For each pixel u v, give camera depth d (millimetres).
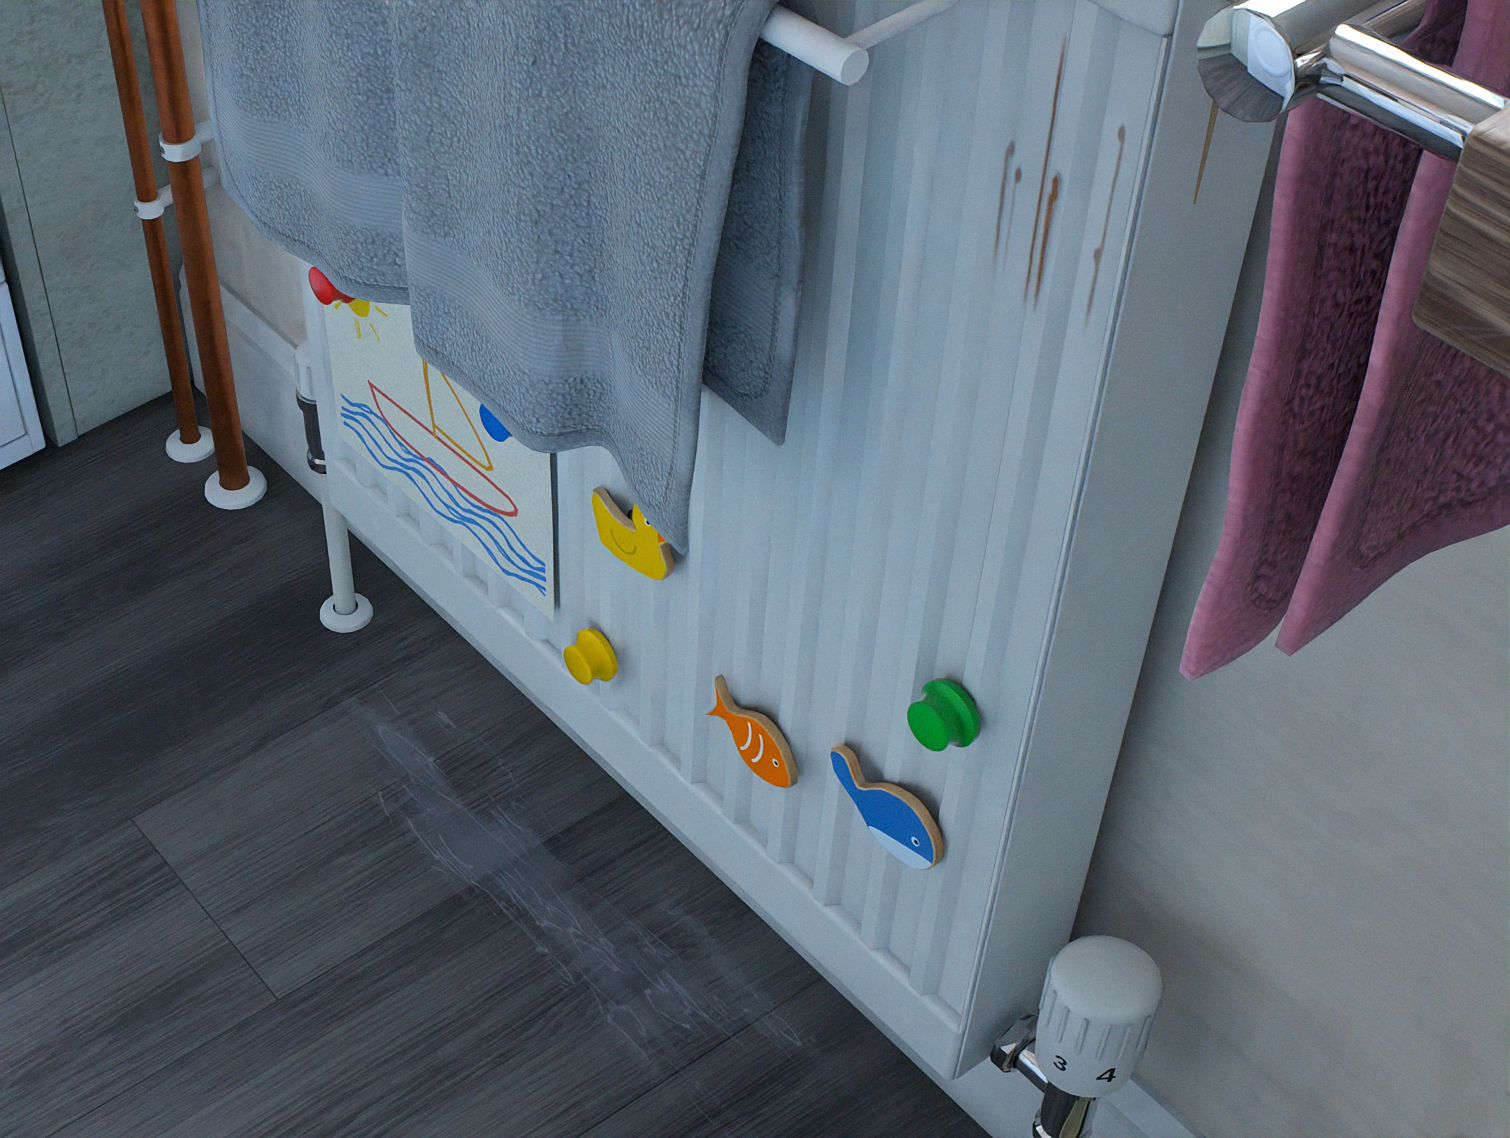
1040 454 759
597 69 746
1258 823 879
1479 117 249
